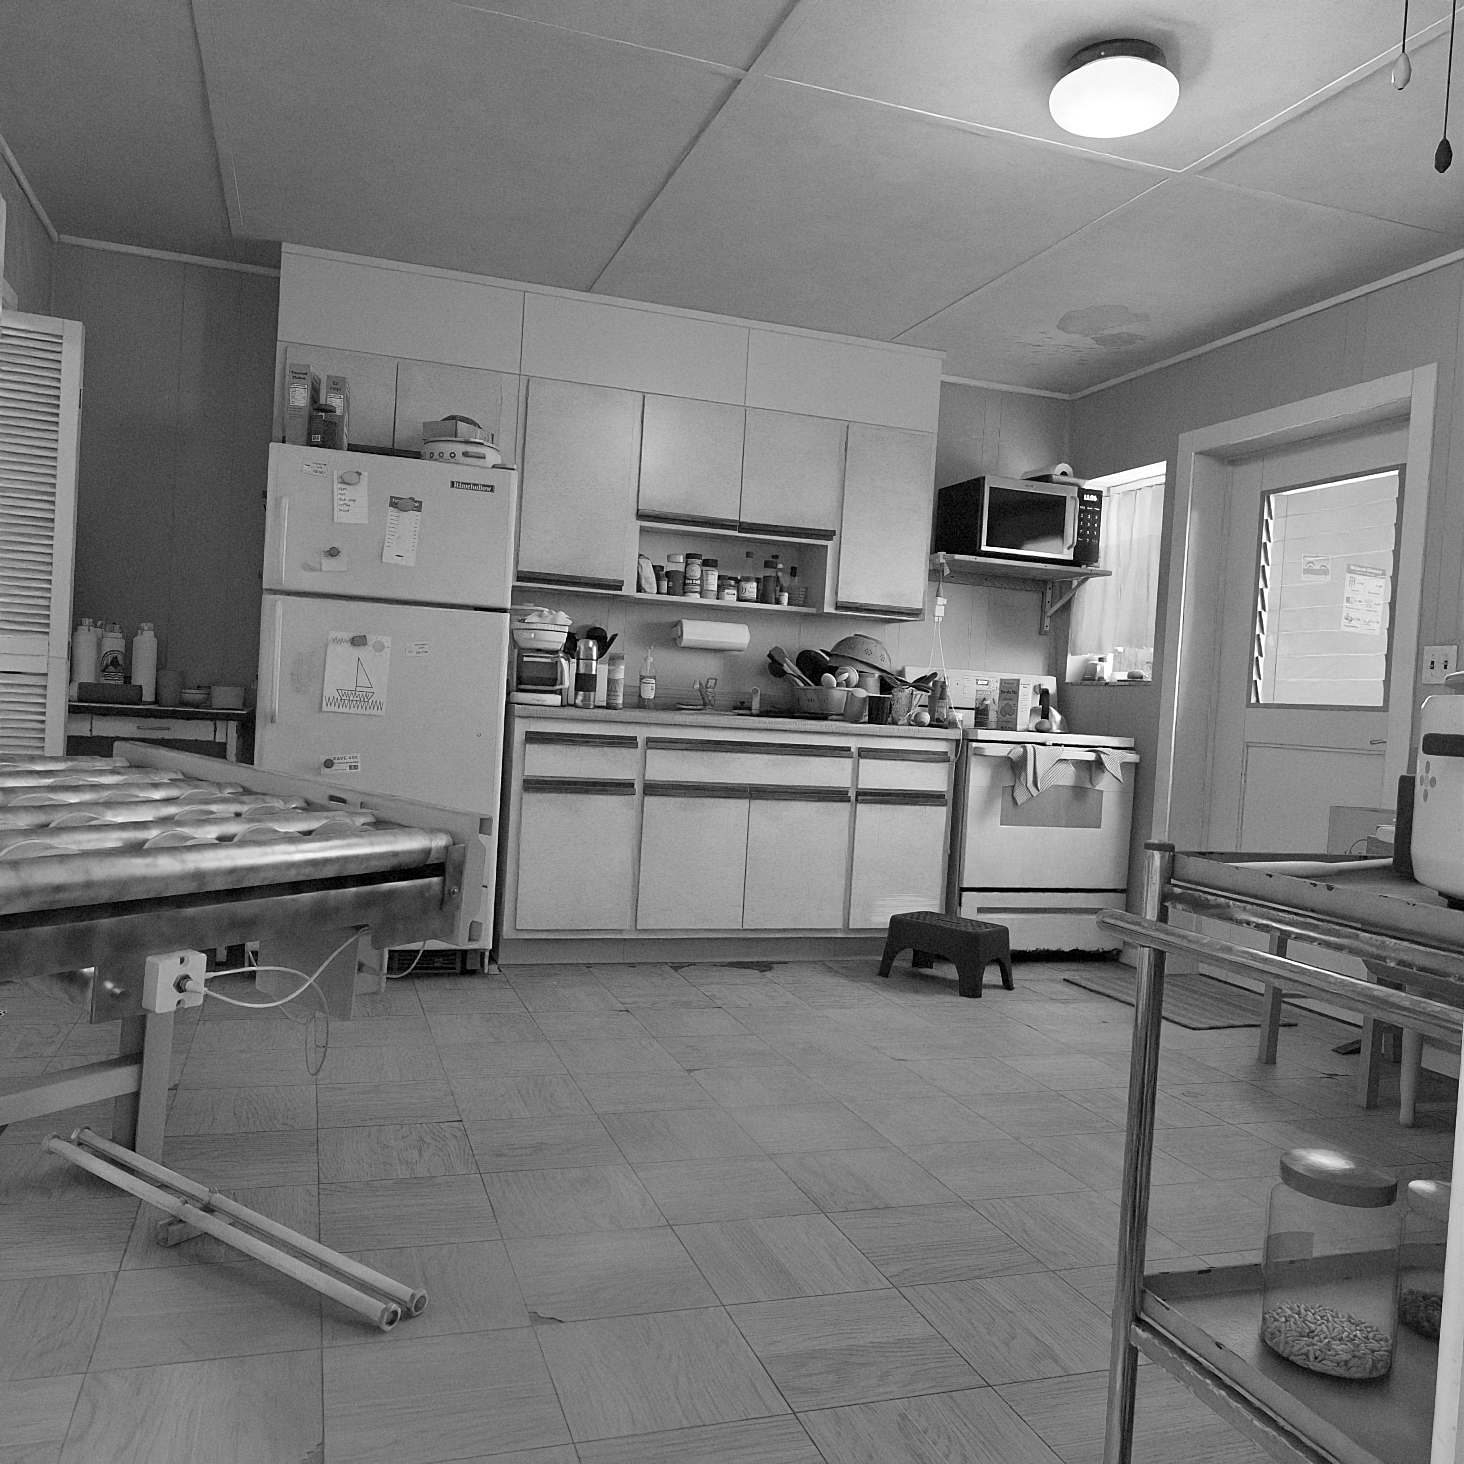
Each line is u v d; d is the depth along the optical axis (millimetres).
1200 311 4373
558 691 4392
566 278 4420
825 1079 3215
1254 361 4504
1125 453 5199
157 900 1504
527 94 3075
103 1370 1691
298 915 1599
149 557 4415
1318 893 828
